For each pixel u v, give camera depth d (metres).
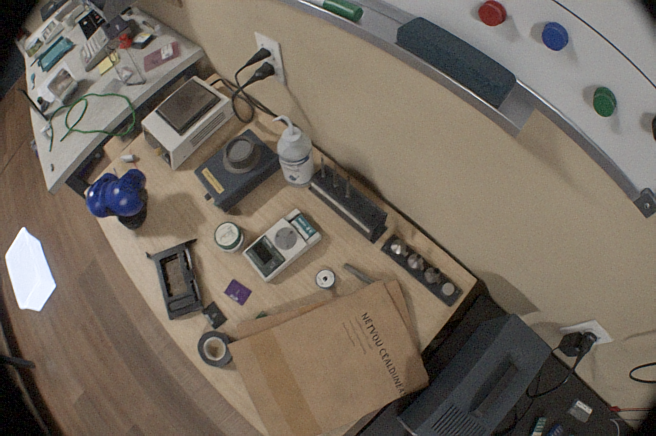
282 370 0.530
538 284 0.487
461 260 0.641
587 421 0.494
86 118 0.713
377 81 0.444
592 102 0.216
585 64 0.197
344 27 0.310
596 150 0.241
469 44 0.266
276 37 0.529
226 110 0.721
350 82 0.489
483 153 0.395
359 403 0.509
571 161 0.291
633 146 0.203
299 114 0.698
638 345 0.339
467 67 0.254
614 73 0.178
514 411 0.532
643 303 0.296
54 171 0.647
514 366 0.428
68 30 0.954
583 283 0.390
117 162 0.720
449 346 0.598
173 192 0.684
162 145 0.669
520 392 0.422
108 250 1.490
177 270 0.613
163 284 0.587
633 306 0.317
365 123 0.546
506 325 0.470
